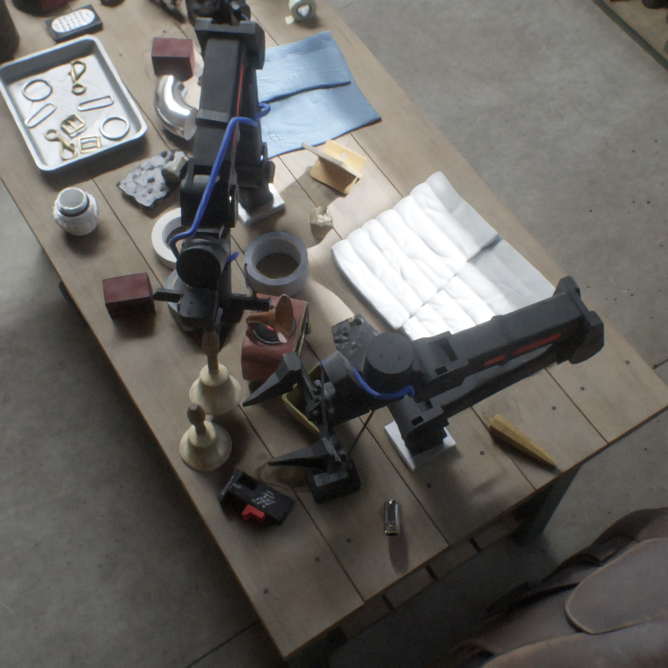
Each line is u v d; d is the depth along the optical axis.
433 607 2.231
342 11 3.149
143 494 2.361
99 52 1.940
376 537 1.491
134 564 2.279
